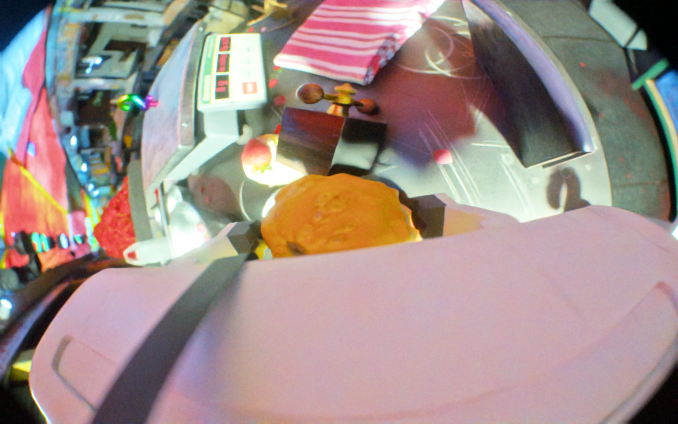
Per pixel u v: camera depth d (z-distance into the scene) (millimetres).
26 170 891
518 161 133
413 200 85
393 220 78
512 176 139
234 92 231
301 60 202
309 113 149
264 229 85
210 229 278
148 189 345
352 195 72
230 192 365
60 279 1697
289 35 224
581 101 76
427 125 170
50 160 1808
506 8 63
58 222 2312
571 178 107
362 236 69
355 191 75
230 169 354
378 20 141
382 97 185
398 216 81
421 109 168
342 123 136
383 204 77
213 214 321
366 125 156
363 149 176
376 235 70
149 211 945
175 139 200
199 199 455
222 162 367
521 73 59
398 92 175
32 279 624
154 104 256
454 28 114
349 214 67
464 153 159
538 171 125
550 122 59
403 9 118
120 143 3561
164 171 265
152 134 282
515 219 53
